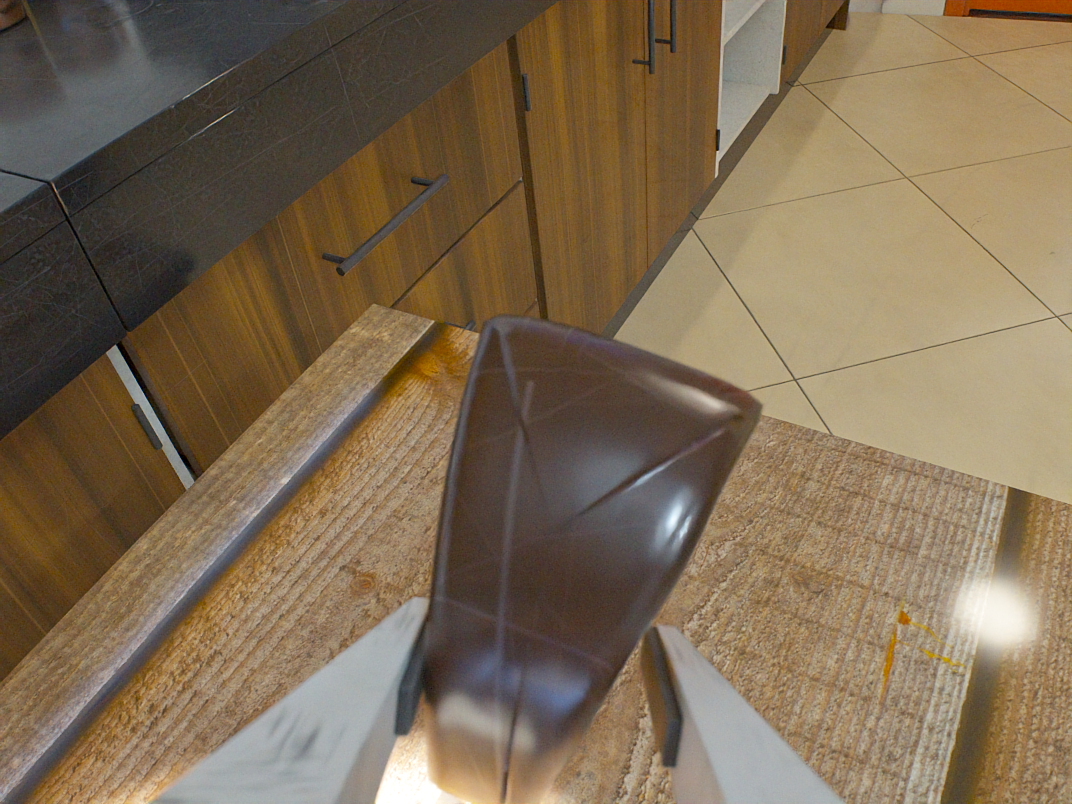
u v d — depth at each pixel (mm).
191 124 640
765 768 94
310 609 510
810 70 2629
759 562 504
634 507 112
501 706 114
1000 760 406
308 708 96
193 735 457
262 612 512
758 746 99
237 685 477
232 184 694
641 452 115
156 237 642
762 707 440
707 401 120
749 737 102
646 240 1688
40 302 571
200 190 667
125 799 433
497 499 114
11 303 552
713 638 472
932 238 1941
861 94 2485
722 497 542
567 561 112
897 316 1757
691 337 1770
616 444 115
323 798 77
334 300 902
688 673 122
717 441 116
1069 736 410
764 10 2132
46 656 501
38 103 657
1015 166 2135
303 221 825
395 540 542
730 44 2237
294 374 879
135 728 463
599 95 1320
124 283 628
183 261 672
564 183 1300
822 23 2513
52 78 695
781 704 440
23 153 590
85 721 468
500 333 125
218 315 763
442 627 115
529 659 112
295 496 576
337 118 781
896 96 2460
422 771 433
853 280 1856
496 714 115
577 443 115
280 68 702
